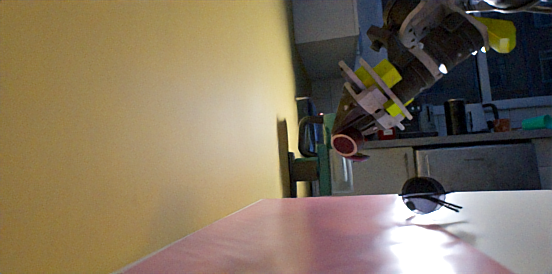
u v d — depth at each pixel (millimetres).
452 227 321
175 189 352
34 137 193
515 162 1472
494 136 1501
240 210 529
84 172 229
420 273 201
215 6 521
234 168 551
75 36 230
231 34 594
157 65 336
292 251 269
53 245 200
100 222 240
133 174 283
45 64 205
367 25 2303
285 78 1194
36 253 189
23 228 183
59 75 214
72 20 229
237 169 566
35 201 191
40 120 198
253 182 659
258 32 815
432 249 250
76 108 226
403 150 1636
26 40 194
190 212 381
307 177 1073
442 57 371
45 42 206
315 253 259
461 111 1577
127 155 277
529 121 1527
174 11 382
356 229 337
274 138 905
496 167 1489
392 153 1649
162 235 319
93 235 232
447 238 279
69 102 221
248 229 371
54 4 215
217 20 526
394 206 472
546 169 1473
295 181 1083
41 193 195
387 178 1645
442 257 229
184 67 396
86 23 242
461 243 261
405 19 403
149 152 309
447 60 374
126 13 291
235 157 560
